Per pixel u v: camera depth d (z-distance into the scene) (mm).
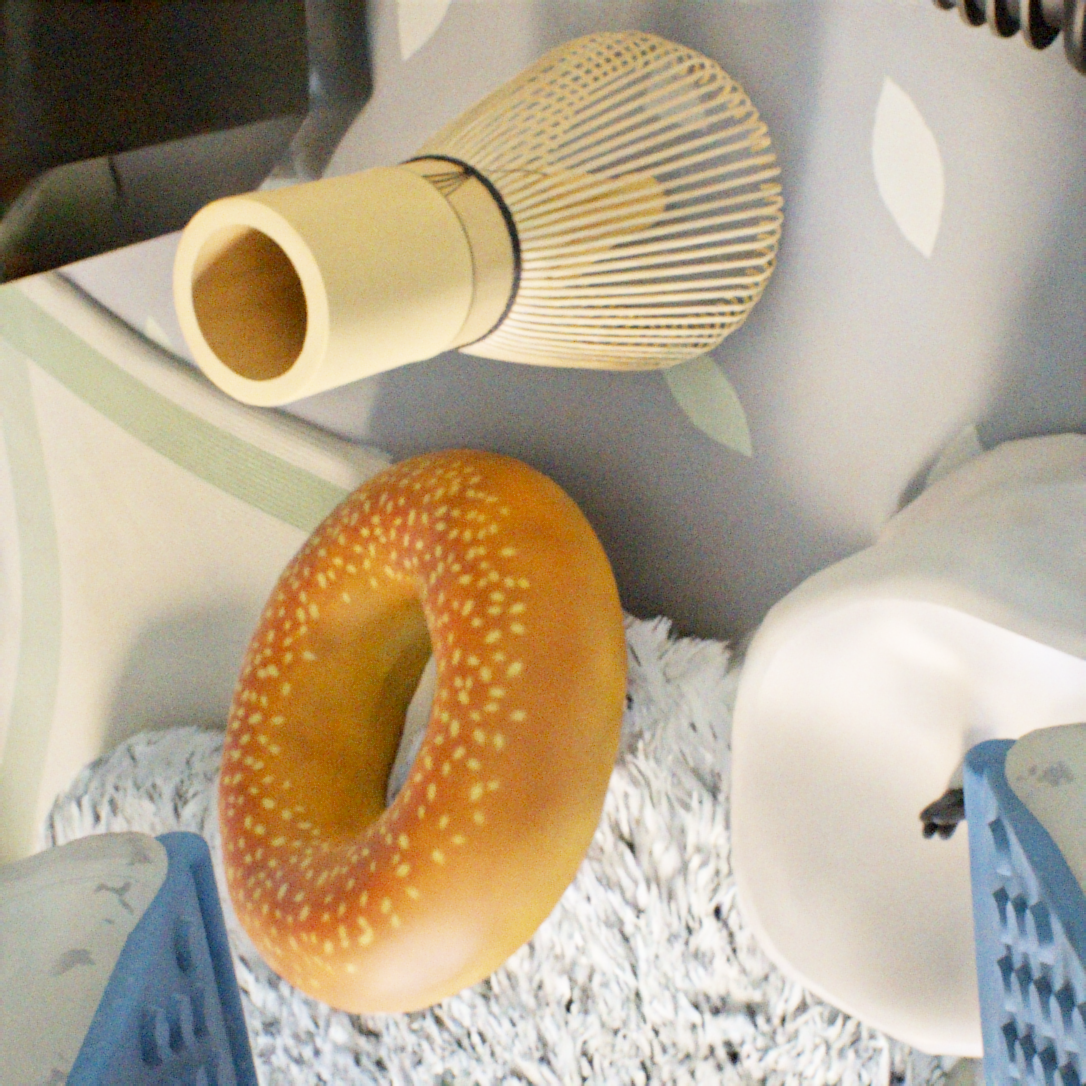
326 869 338
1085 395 309
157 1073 99
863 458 335
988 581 246
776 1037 335
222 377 270
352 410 399
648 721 340
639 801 338
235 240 272
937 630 254
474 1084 383
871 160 319
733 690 343
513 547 329
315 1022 403
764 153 330
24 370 453
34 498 464
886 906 271
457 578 331
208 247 268
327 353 259
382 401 394
